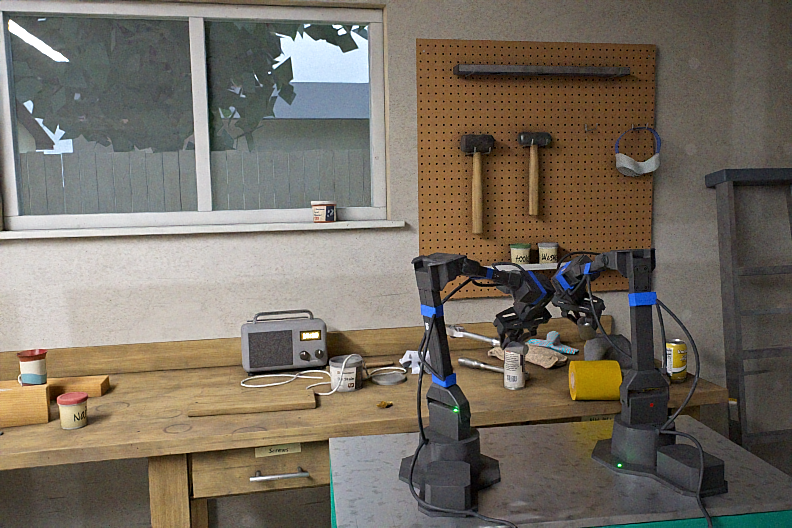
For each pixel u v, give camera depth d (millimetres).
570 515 1248
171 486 1674
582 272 1685
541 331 2469
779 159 2622
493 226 2391
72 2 2121
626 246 2504
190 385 2042
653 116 2471
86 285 2160
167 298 2214
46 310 2143
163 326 2221
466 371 2140
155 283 2202
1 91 2107
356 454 1546
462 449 1379
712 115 2544
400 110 2304
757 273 2452
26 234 2076
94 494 2232
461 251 2377
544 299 1568
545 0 2367
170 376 2142
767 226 2643
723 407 2688
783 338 2711
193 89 2221
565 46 2375
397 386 1995
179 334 2234
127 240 2170
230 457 1698
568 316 1933
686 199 2559
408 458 1496
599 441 1573
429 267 1336
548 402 1828
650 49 2441
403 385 2004
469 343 2417
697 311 2619
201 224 2270
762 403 2723
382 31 2325
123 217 2217
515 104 2361
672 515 1256
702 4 2489
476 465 1403
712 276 2616
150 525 2280
